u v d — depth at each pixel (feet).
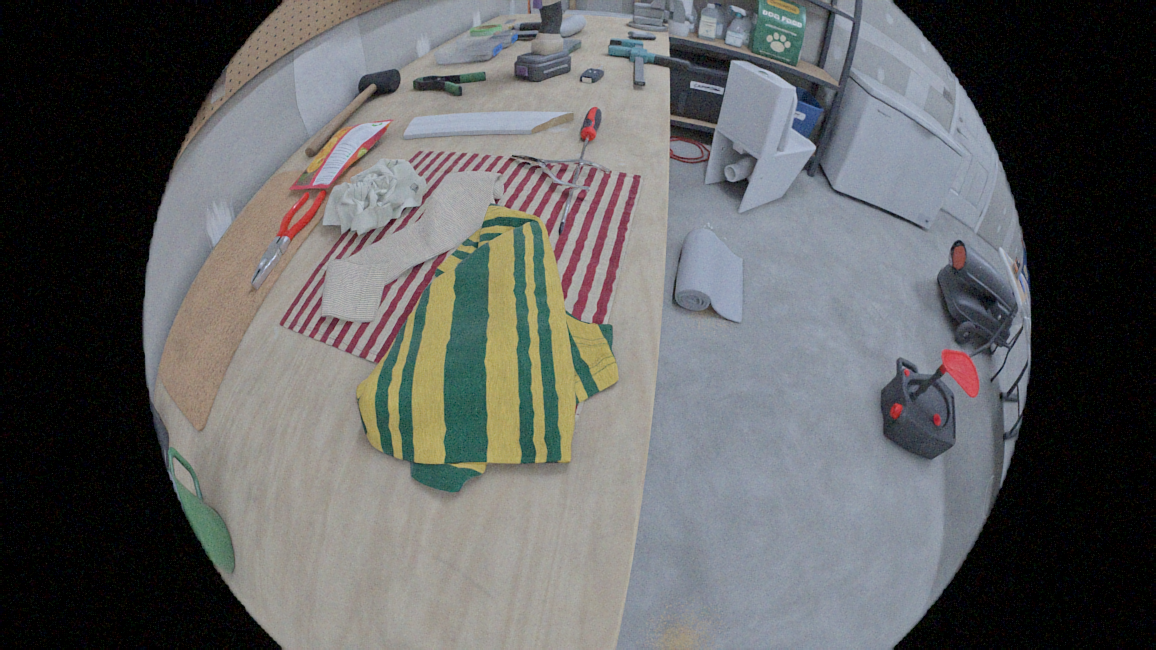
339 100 2.130
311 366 1.018
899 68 5.313
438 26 2.989
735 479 3.742
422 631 0.636
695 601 2.994
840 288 5.430
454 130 1.793
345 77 2.079
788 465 3.816
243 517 0.691
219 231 1.390
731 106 5.305
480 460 0.875
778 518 3.467
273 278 1.208
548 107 2.020
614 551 0.796
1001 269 6.957
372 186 1.373
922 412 3.667
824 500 3.546
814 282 5.456
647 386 1.048
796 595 2.926
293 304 1.149
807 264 5.680
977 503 2.999
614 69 2.512
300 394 0.960
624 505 0.862
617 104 2.081
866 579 2.881
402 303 1.166
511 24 3.662
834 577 2.983
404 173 1.547
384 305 1.161
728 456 3.894
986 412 4.018
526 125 1.794
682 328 4.834
